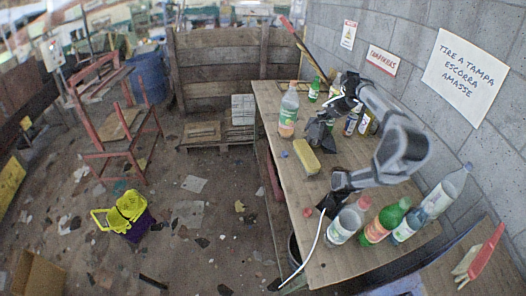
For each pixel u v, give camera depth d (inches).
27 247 31.86
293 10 239.48
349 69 45.26
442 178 21.36
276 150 32.25
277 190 46.57
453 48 15.44
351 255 18.99
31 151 69.22
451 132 19.30
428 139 9.70
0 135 32.72
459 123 17.58
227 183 63.71
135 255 42.63
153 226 49.94
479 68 11.94
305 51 42.46
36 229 38.56
